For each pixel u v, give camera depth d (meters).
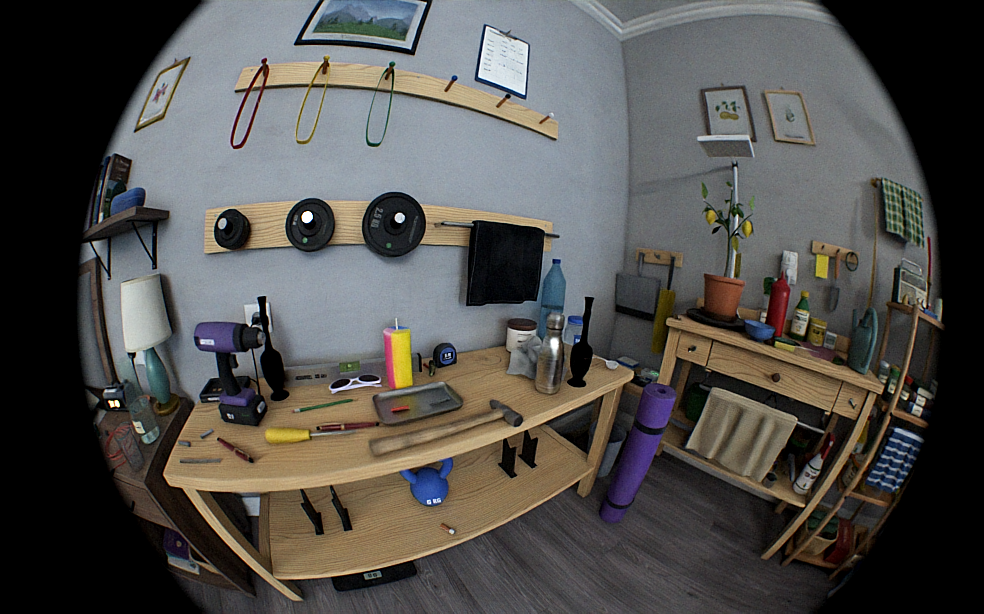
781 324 0.587
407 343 0.628
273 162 0.456
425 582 0.516
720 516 0.684
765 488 0.488
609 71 1.084
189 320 0.367
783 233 0.700
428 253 0.799
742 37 0.480
